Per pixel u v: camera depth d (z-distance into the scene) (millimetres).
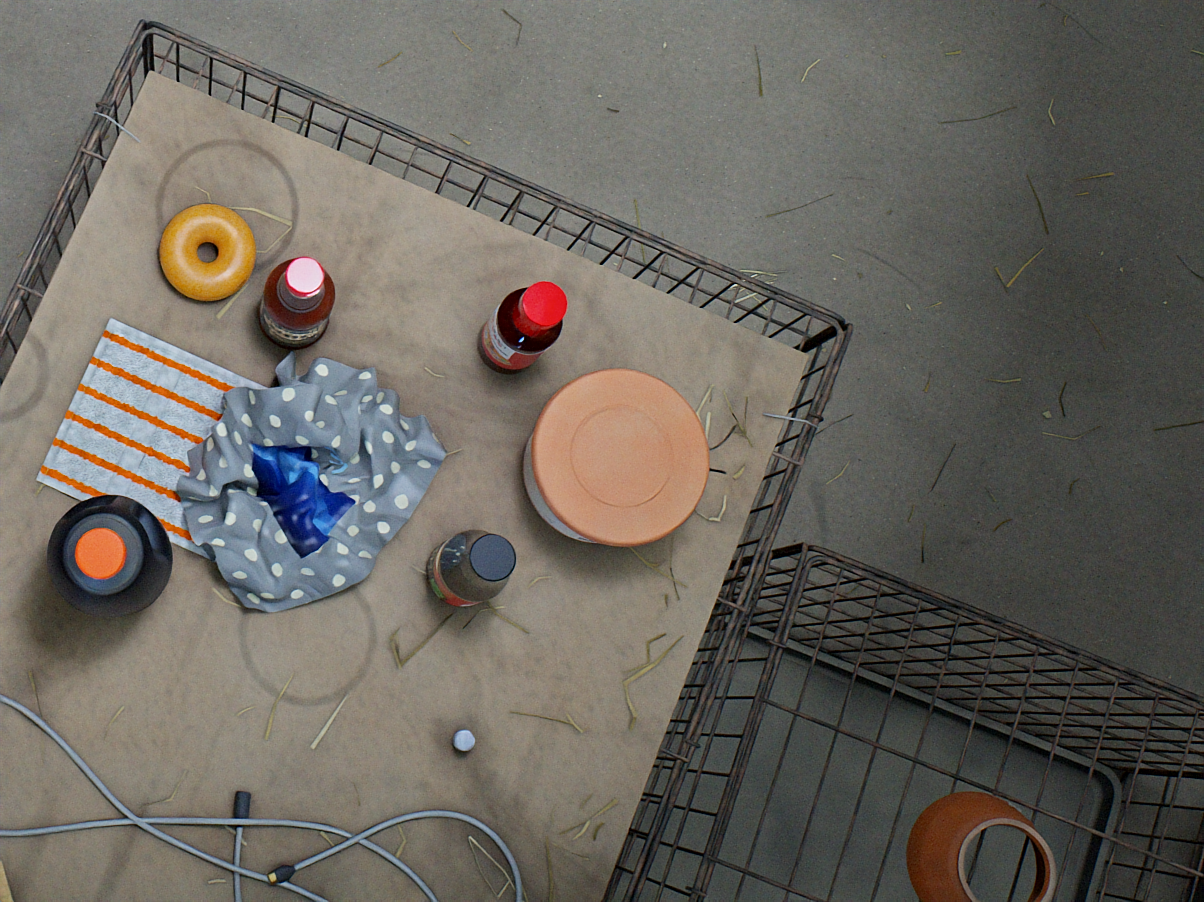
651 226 3041
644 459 2034
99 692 2129
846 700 2154
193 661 2135
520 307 1992
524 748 2112
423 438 2144
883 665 2893
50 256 3039
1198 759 2859
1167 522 2935
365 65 3102
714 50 3103
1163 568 2920
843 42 3104
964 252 3028
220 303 2222
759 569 2165
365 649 2137
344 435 2125
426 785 2105
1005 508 2941
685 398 2194
